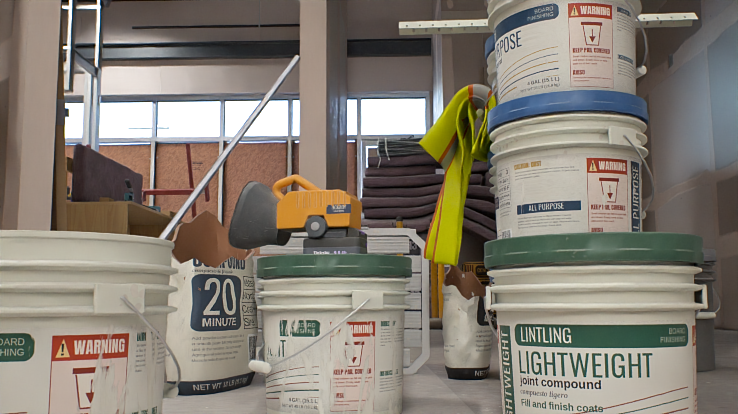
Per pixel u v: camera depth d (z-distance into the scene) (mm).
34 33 3016
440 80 8438
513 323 1053
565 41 1396
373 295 1371
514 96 1452
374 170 7130
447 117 1956
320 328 1359
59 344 817
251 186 1505
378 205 7054
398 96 10088
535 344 1016
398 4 10139
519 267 1040
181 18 10203
